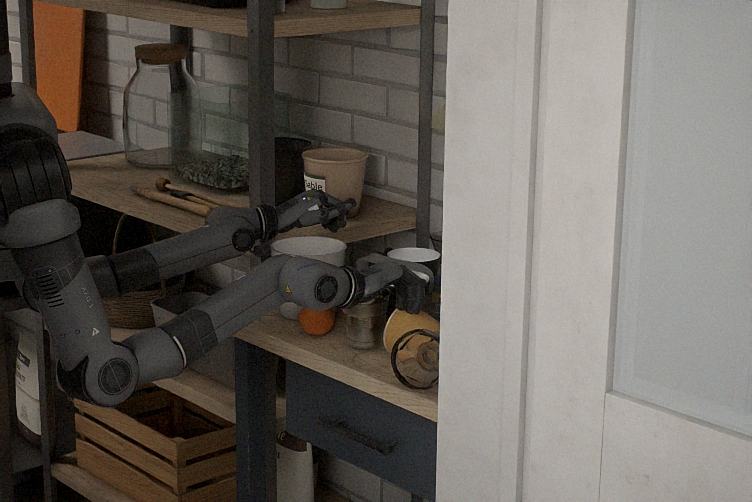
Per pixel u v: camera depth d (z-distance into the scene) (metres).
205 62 3.541
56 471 3.541
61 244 1.912
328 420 2.392
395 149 3.072
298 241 2.631
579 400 1.662
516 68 1.690
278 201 3.026
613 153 1.564
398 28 3.001
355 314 2.392
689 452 1.560
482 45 1.741
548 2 1.652
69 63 3.896
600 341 1.623
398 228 2.970
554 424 1.696
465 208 1.811
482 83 1.752
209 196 3.116
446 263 1.854
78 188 3.225
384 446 2.288
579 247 1.622
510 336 1.772
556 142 1.619
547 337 1.680
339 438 2.432
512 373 1.780
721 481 1.536
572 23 1.573
